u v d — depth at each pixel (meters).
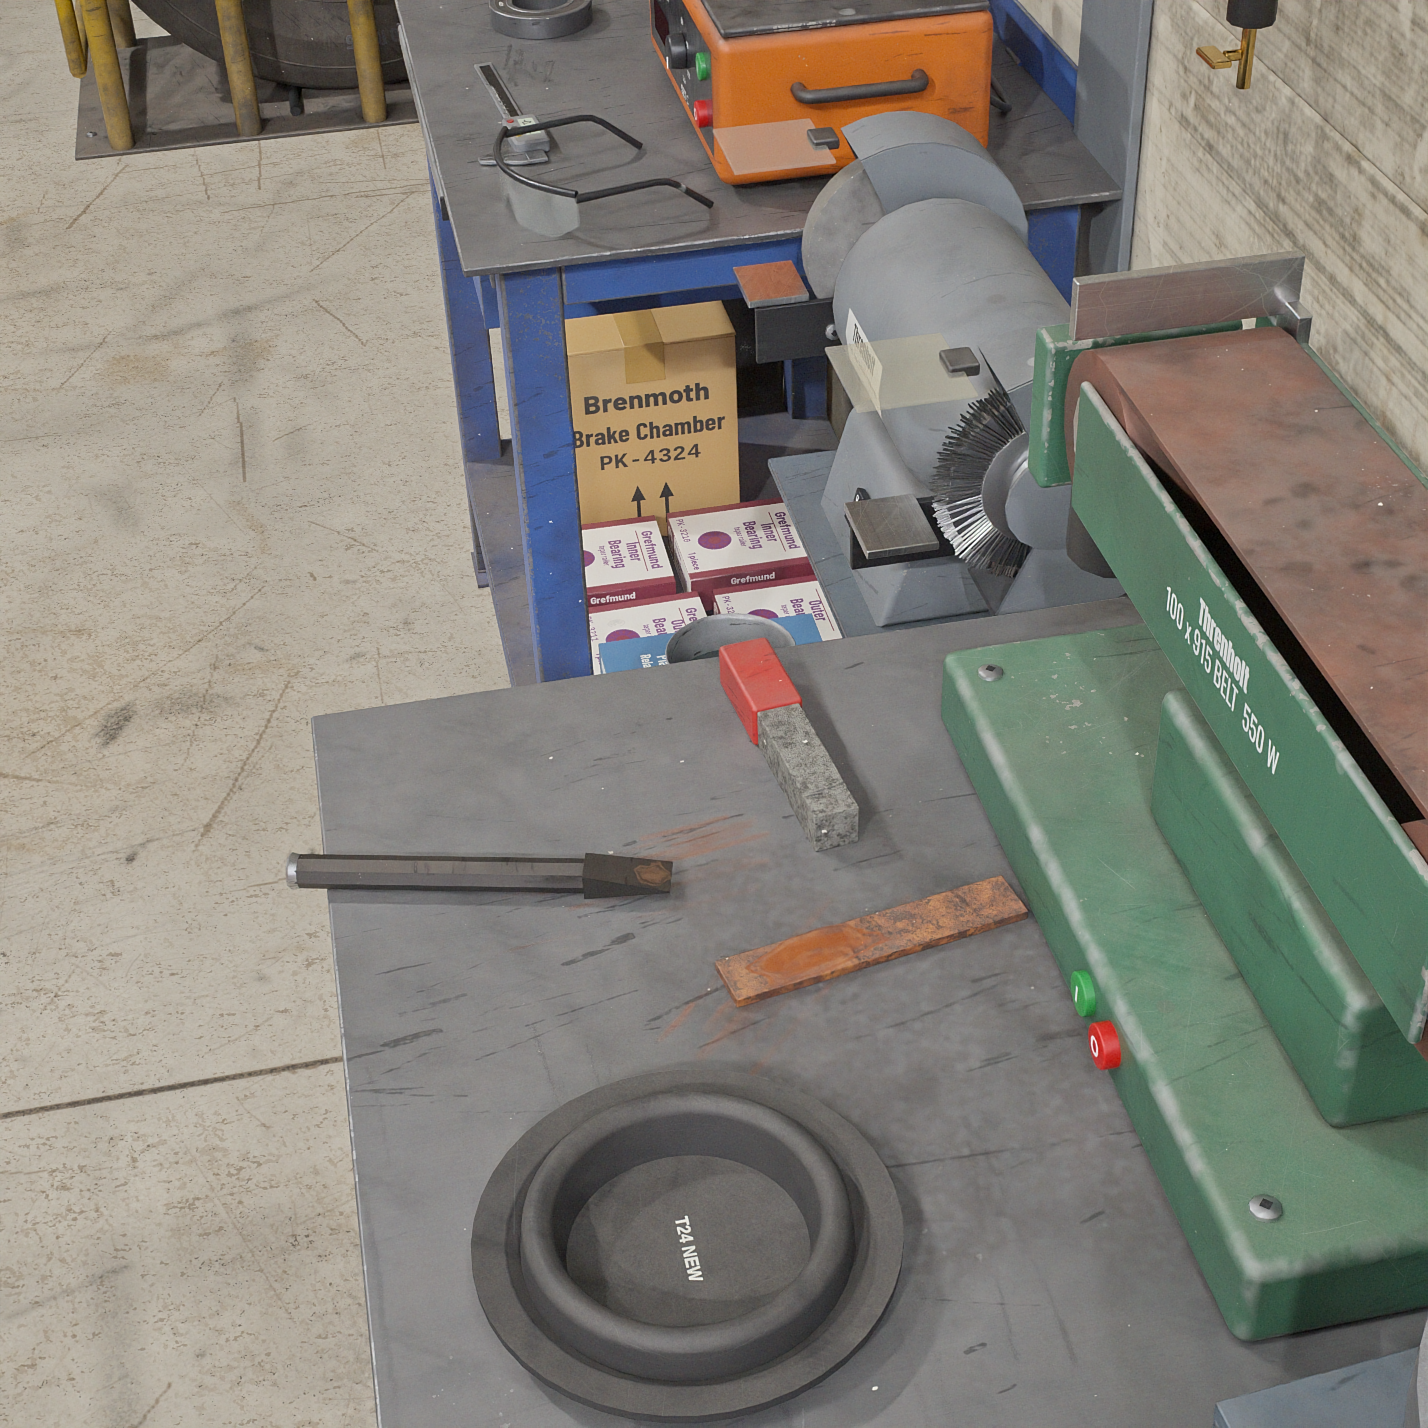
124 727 2.748
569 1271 0.945
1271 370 1.080
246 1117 2.227
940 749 1.227
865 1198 0.956
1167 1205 0.969
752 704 1.221
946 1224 0.964
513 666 2.520
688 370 2.591
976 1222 0.964
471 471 2.863
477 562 2.979
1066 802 1.111
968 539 1.410
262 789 2.642
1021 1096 1.022
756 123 1.767
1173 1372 0.900
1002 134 1.894
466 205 1.814
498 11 2.110
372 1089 1.038
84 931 2.453
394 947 1.114
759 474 2.835
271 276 3.734
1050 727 1.159
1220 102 1.610
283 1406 1.954
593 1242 0.957
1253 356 1.091
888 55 1.755
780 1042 1.054
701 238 1.751
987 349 1.363
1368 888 0.857
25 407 3.402
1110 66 1.782
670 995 1.081
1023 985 1.079
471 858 1.142
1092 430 1.100
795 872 1.150
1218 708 0.986
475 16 2.160
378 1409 0.899
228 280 3.727
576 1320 0.896
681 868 1.155
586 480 2.653
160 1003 2.360
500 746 1.242
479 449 2.874
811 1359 0.891
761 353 1.672
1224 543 1.132
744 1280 0.939
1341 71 1.411
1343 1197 0.906
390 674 2.819
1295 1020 0.946
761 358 1.675
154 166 4.114
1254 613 1.083
